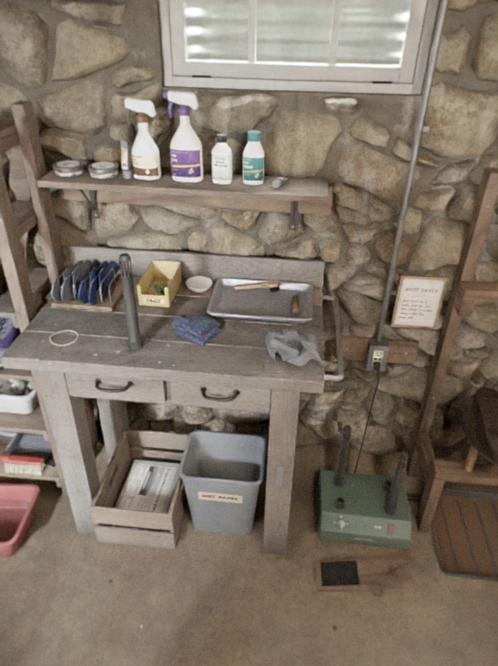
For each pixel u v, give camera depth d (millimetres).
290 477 1742
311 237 1882
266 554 1978
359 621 1781
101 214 1868
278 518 1864
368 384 2207
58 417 1704
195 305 1766
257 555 1974
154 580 1887
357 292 1972
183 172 1601
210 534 2044
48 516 2104
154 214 1850
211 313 1679
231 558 1962
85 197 1724
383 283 1928
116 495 2155
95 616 1781
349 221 1791
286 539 1925
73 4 1514
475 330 2001
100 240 1990
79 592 1848
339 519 1994
